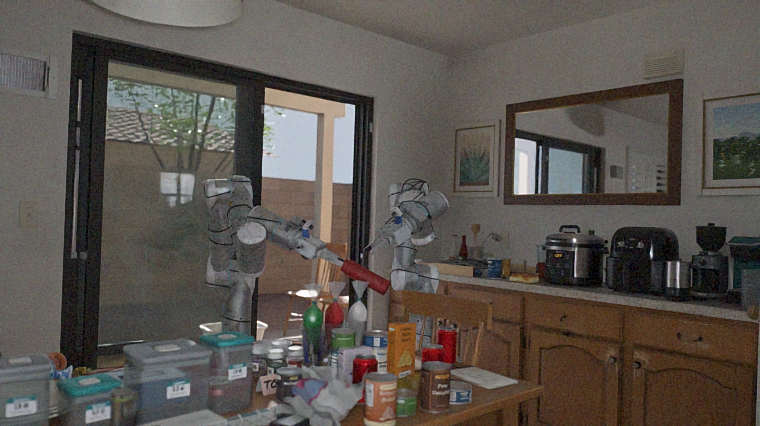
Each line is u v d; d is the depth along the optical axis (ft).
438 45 12.911
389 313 12.424
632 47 10.375
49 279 8.114
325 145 20.503
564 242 10.442
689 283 8.098
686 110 9.647
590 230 9.995
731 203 9.093
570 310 9.174
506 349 10.075
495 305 10.272
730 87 9.153
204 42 9.626
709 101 9.340
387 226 6.981
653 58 9.932
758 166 8.786
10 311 7.796
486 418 5.385
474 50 13.125
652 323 8.206
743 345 7.335
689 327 7.831
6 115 7.735
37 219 7.990
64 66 8.205
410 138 12.930
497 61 12.630
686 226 9.591
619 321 8.574
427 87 13.281
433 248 13.489
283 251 30.072
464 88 13.313
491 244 12.597
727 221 9.128
